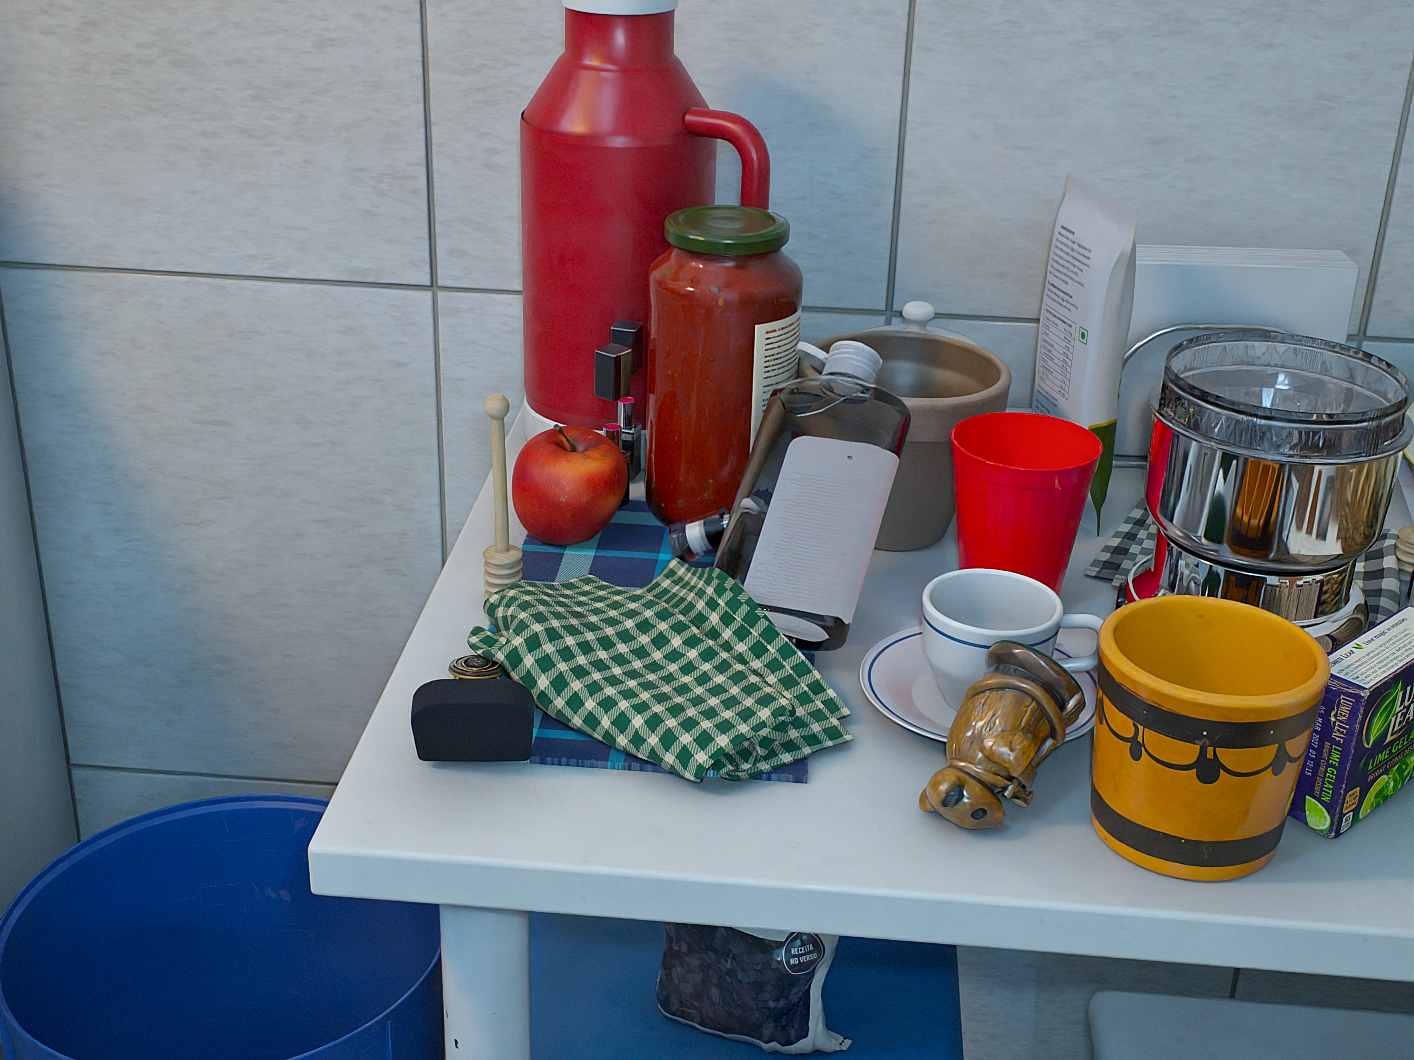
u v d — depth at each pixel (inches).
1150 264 41.78
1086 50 43.46
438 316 47.91
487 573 36.13
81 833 56.33
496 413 34.52
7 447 49.79
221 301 48.24
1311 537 30.80
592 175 39.56
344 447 49.77
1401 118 43.54
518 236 46.71
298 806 52.97
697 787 30.73
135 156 46.71
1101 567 38.60
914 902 28.31
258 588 51.95
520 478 37.83
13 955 47.75
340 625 52.25
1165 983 55.10
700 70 44.48
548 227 40.60
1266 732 27.27
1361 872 29.07
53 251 48.05
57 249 48.02
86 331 48.97
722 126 39.28
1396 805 30.83
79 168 46.99
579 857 28.85
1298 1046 42.73
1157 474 32.16
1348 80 43.24
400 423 49.30
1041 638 31.54
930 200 45.34
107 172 46.97
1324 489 30.39
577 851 28.99
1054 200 45.07
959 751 29.67
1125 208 37.28
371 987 54.49
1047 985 55.53
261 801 53.04
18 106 46.43
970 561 36.23
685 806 30.21
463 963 31.72
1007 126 44.39
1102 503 39.81
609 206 39.80
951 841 29.52
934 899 28.26
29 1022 48.73
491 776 30.86
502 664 32.04
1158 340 42.58
